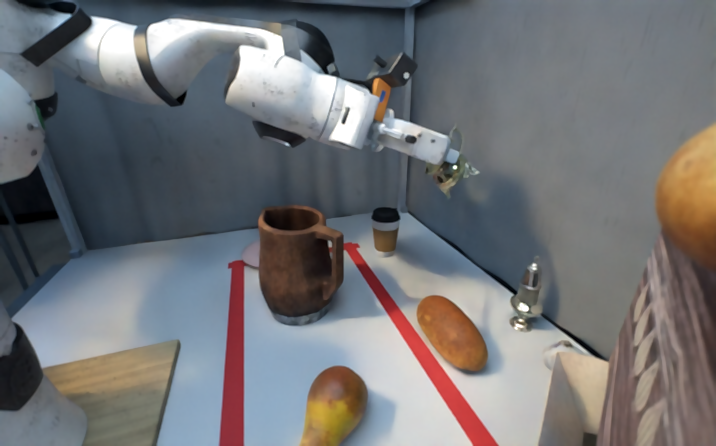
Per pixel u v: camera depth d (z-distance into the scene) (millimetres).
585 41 431
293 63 391
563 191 491
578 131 456
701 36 324
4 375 278
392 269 697
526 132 549
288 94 384
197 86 747
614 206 427
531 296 494
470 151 693
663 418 143
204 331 526
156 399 395
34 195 2874
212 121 784
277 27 464
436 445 356
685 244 108
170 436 368
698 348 129
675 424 130
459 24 673
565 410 304
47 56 440
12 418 287
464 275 672
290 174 897
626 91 395
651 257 249
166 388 411
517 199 589
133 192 789
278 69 379
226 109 788
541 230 540
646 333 204
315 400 346
